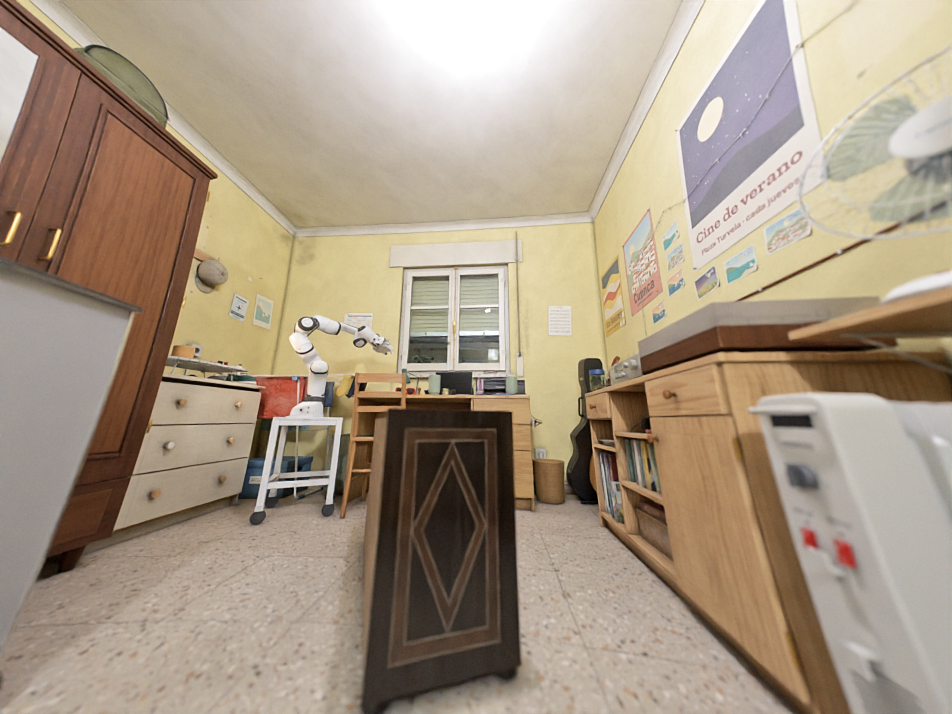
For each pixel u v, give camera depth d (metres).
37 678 0.808
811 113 1.056
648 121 2.053
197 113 2.221
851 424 0.547
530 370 2.799
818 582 0.590
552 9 1.639
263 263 2.991
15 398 0.721
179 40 1.840
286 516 1.873
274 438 1.844
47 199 1.229
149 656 0.833
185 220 1.681
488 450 0.821
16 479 0.734
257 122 2.248
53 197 1.243
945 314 0.595
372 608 0.669
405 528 0.720
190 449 1.824
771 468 0.742
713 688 0.747
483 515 0.779
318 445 2.841
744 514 0.741
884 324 0.646
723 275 1.379
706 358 0.847
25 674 0.825
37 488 0.767
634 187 2.220
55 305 0.775
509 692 0.696
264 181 2.766
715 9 1.514
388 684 0.652
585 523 1.795
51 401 0.776
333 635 0.861
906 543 0.506
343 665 0.764
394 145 2.366
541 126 2.207
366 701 0.637
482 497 0.788
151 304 1.511
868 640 0.532
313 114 2.168
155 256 1.535
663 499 1.072
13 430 0.722
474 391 2.807
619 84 1.964
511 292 3.007
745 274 1.267
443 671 0.684
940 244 0.780
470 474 0.792
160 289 1.549
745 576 0.751
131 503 1.569
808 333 0.722
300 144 2.393
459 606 0.719
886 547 0.506
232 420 2.086
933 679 0.474
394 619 0.677
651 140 2.007
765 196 1.191
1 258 0.682
